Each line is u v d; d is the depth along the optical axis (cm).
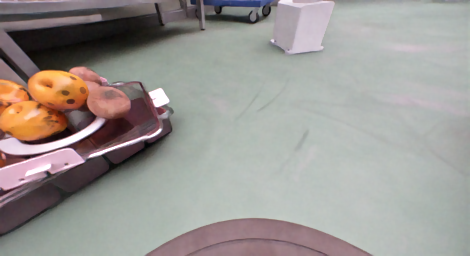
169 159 42.3
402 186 36.2
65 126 37.1
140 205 33.9
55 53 103.4
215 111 57.8
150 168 40.5
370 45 104.5
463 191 35.6
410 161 40.8
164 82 75.4
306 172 38.7
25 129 32.5
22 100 36.3
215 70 84.8
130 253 28.3
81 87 34.9
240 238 28.9
